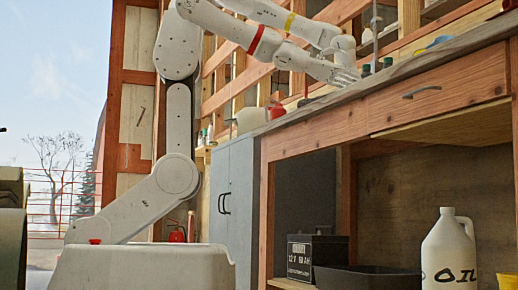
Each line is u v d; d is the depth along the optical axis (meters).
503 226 1.834
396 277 1.882
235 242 2.979
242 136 2.983
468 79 1.337
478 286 1.923
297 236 2.477
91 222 1.894
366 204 2.642
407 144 2.292
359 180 2.716
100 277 1.770
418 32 2.329
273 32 1.964
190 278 1.734
